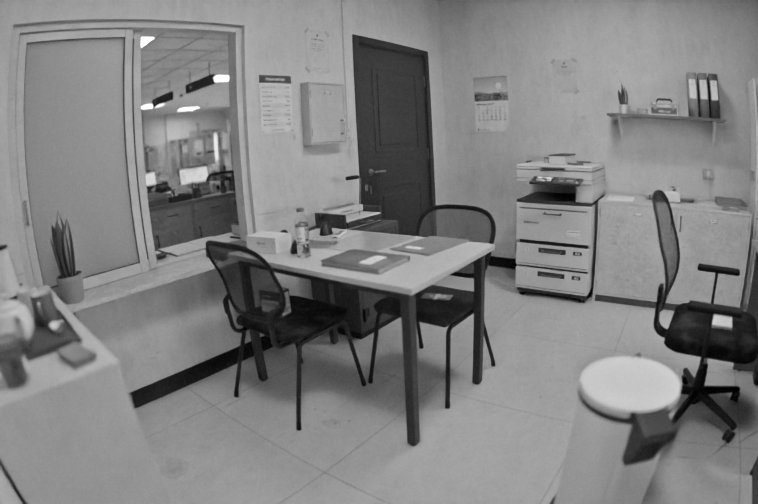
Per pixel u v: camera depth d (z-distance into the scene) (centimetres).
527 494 138.2
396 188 370.5
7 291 113.7
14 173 140.1
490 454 164.8
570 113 351.0
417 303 215.6
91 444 76.2
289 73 265.7
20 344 80.8
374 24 325.9
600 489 100.4
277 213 272.1
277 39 253.4
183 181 593.5
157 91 805.7
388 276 167.1
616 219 295.6
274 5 246.3
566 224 309.1
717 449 133.6
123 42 177.4
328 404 209.9
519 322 294.1
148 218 208.8
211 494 141.1
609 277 307.1
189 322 225.8
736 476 113.9
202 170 616.8
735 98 259.0
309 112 274.5
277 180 269.3
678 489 120.0
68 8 142.8
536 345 258.2
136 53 187.4
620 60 312.3
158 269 212.0
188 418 192.5
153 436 174.2
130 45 180.5
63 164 163.2
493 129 396.5
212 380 231.7
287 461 165.5
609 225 299.8
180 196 388.6
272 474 156.6
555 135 363.9
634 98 314.0
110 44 171.7
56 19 139.3
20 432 61.1
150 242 211.0
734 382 176.8
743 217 235.0
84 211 175.7
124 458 83.3
